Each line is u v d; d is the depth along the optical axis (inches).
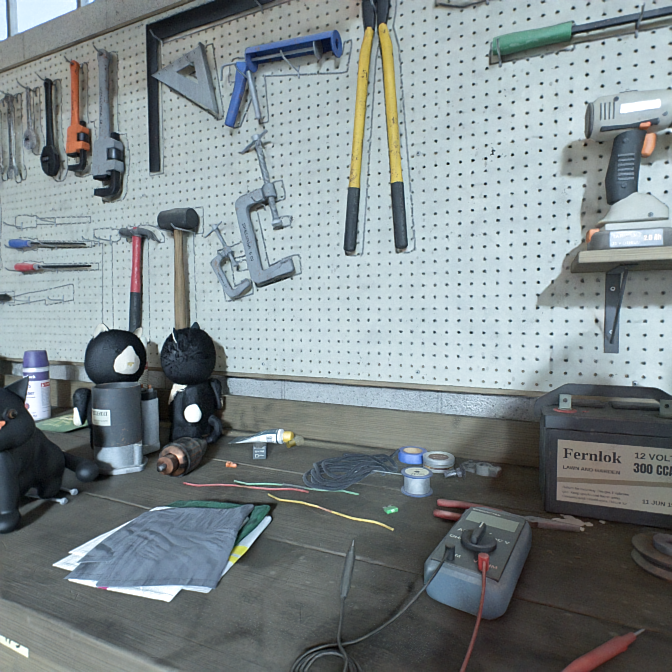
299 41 39.75
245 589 19.82
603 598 19.07
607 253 26.10
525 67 34.51
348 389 43.07
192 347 41.09
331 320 42.35
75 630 17.35
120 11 52.99
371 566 21.56
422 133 38.00
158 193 50.54
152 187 50.93
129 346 40.15
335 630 17.24
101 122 51.78
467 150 36.56
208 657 15.93
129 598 19.23
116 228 53.54
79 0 61.31
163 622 17.74
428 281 38.38
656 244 27.17
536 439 34.73
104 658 16.62
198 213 48.32
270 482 32.19
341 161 41.18
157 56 49.67
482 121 35.98
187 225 46.45
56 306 58.76
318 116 42.16
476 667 15.42
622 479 25.57
